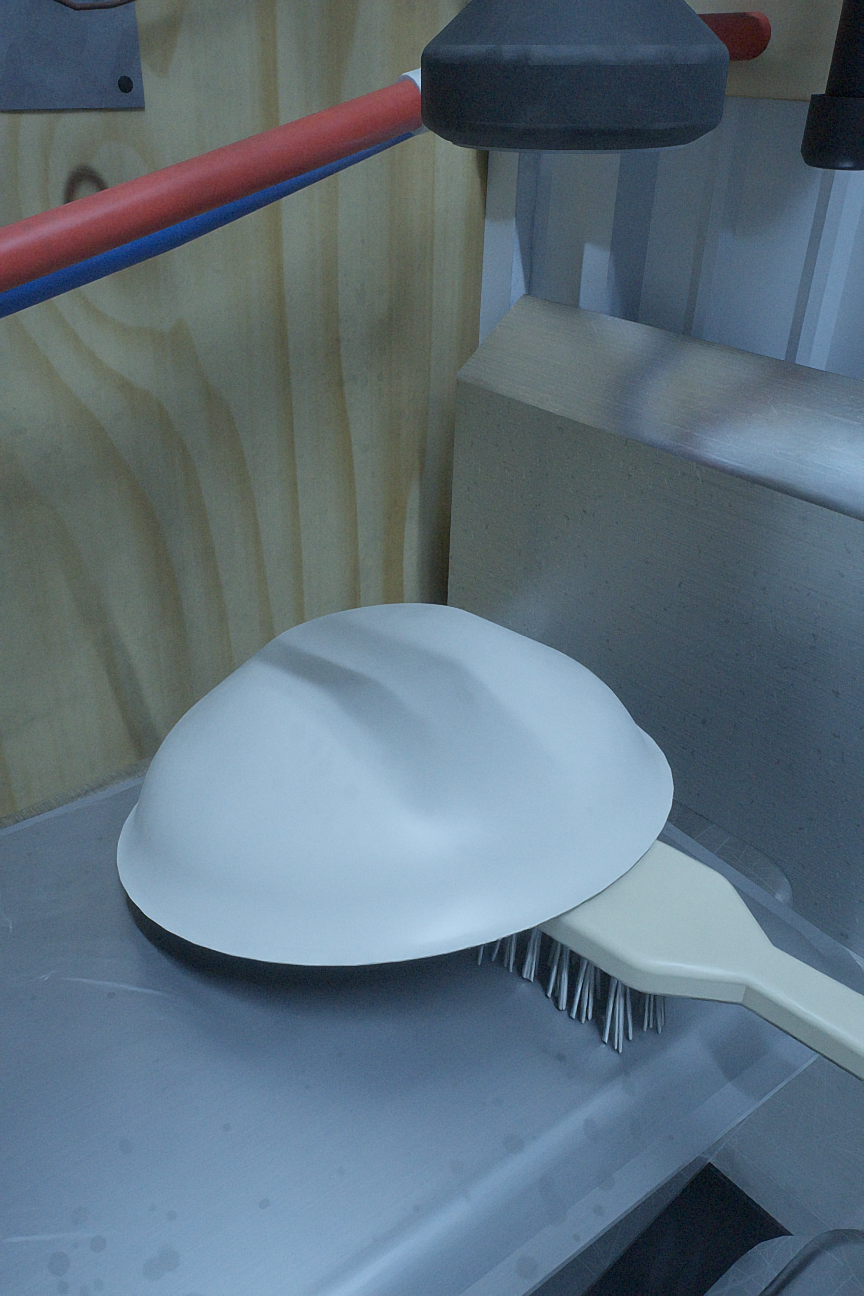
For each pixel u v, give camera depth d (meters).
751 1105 0.400
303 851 0.381
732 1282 0.440
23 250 0.417
